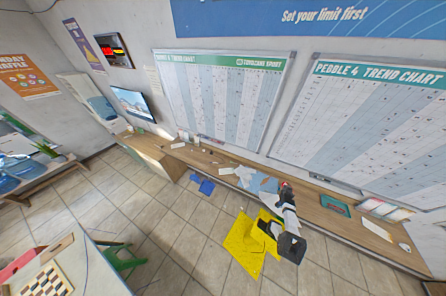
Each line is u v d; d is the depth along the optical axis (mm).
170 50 834
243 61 664
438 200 619
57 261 786
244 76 714
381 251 703
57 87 1780
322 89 575
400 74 427
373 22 391
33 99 1615
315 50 511
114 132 2065
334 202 949
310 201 957
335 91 555
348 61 474
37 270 745
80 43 1343
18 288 677
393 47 406
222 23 604
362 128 594
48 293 667
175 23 712
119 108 2065
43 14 1326
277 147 941
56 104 1825
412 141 527
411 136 519
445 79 381
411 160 573
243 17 551
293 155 916
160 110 1453
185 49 777
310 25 469
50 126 1838
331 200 962
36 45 1503
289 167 1037
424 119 466
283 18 492
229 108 921
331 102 590
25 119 1608
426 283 1086
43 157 1867
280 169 1109
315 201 957
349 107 567
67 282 708
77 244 866
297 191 1026
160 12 715
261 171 1194
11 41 1341
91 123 2293
